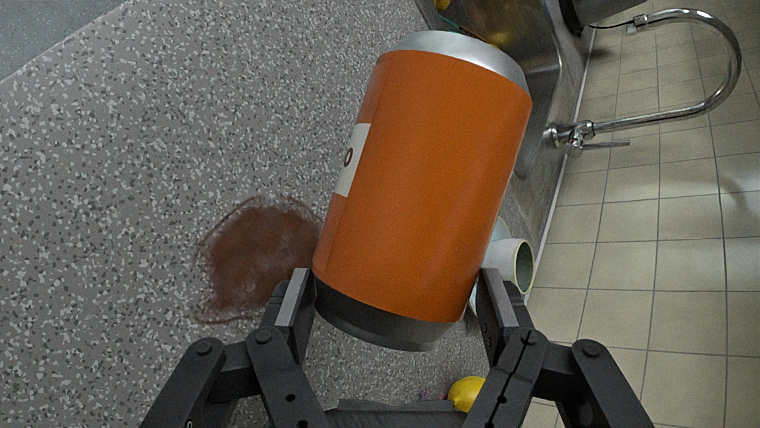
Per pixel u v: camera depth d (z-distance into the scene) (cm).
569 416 11.5
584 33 114.5
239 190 29.5
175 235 25.8
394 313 13.5
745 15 85.8
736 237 51.3
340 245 14.3
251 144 30.5
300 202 33.6
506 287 15.3
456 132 13.1
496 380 10.2
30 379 18.7
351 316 14.2
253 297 29.8
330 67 36.9
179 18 26.4
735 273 48.0
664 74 88.3
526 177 69.3
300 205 33.6
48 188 20.3
